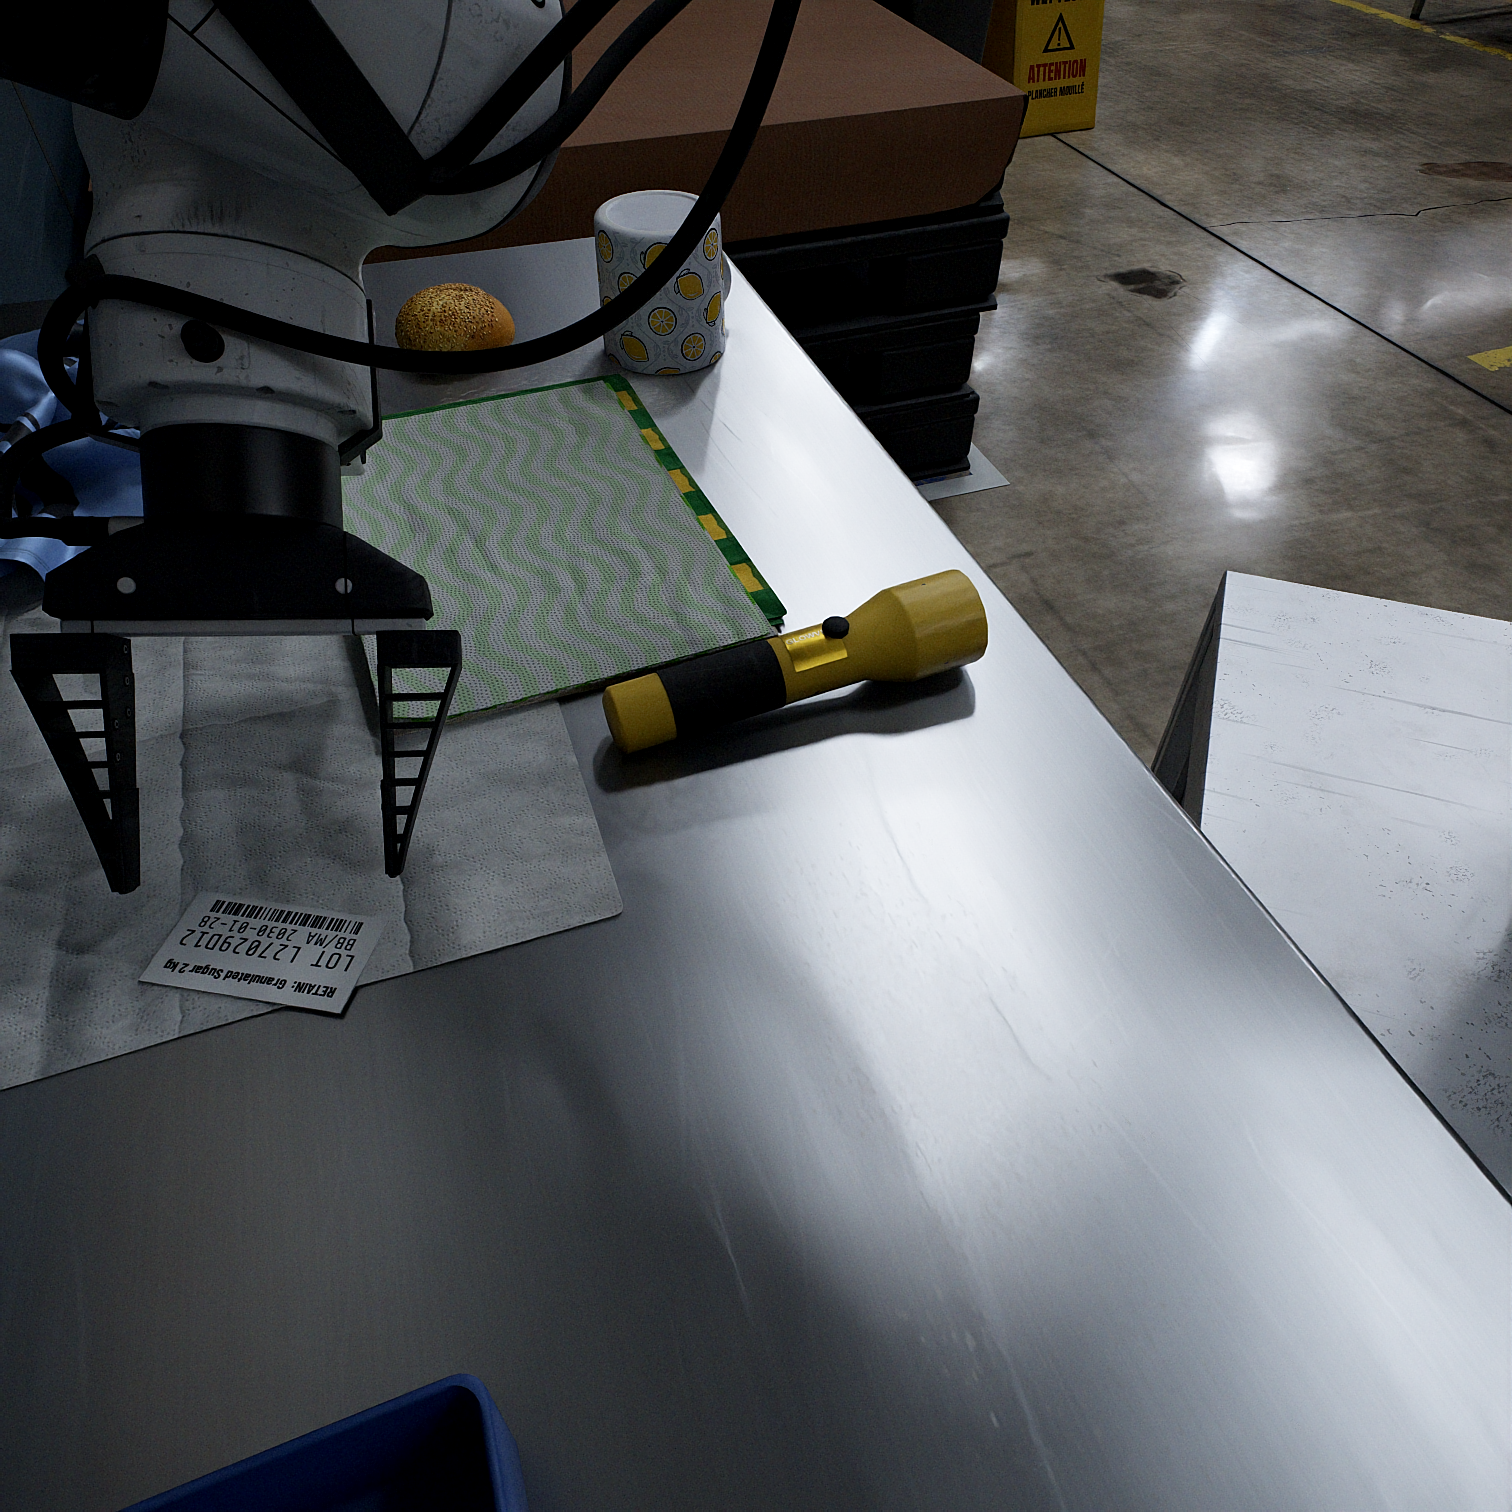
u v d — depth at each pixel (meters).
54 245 1.351
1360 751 0.619
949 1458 0.298
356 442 0.414
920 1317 0.321
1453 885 0.554
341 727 0.489
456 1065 0.376
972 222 1.705
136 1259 0.333
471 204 0.354
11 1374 0.313
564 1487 0.293
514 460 0.632
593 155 1.465
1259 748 0.620
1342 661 0.672
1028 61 3.205
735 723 0.493
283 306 0.367
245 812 0.454
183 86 0.286
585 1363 0.313
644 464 0.631
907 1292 0.326
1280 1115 0.365
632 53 0.359
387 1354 0.315
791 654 0.475
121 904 0.422
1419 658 0.674
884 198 1.633
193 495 0.369
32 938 0.411
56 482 0.605
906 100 1.589
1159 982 0.400
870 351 1.800
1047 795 0.463
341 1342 0.317
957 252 1.733
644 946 0.410
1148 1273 0.330
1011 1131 0.360
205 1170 0.351
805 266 1.658
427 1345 0.316
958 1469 0.296
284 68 0.288
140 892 0.426
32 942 0.410
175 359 0.356
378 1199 0.345
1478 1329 0.321
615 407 0.675
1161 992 0.397
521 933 0.412
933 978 0.400
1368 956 0.525
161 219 0.355
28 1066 0.376
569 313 0.781
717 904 0.423
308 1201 0.344
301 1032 0.385
